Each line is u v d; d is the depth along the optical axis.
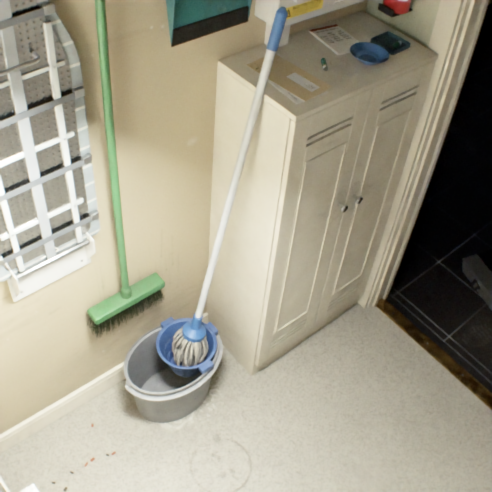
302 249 2.063
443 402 2.469
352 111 1.747
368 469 2.259
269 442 2.312
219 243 1.953
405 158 2.163
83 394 2.317
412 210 2.411
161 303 2.319
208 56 1.711
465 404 2.466
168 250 2.146
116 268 2.018
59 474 2.162
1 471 2.145
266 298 2.128
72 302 1.973
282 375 2.514
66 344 2.085
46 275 1.798
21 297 1.782
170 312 2.399
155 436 2.297
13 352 1.925
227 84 1.757
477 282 2.786
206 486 2.179
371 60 1.795
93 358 2.244
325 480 2.221
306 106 1.618
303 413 2.404
